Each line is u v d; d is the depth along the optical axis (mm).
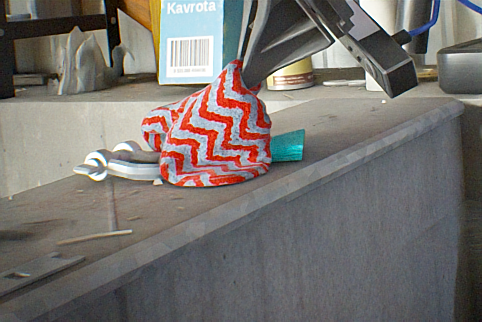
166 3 1212
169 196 579
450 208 903
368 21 656
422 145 841
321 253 655
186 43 1187
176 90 1262
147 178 624
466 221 945
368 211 730
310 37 641
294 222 622
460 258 924
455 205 917
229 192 576
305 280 633
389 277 763
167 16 1209
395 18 1039
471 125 933
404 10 986
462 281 927
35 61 1850
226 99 621
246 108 623
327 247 664
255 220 577
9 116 1318
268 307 587
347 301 690
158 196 582
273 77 1141
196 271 519
